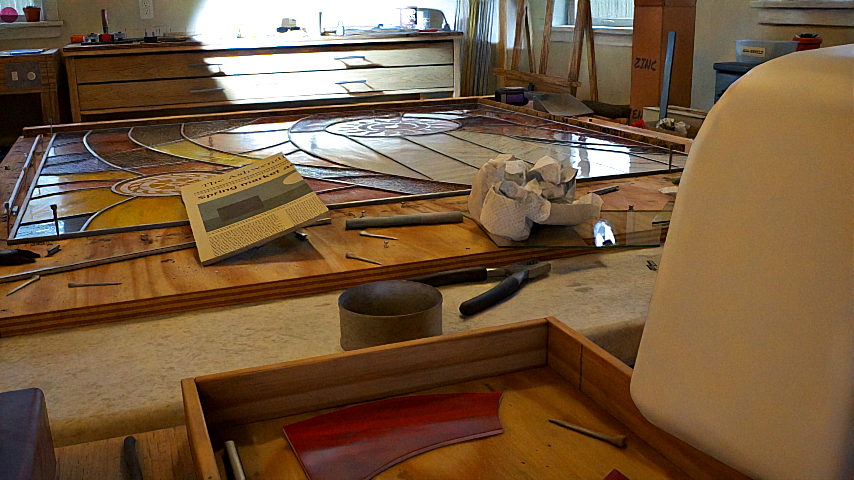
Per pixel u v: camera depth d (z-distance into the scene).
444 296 0.776
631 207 1.006
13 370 0.628
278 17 4.389
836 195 0.066
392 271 0.815
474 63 5.110
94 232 0.939
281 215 0.876
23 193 1.178
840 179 0.066
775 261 0.070
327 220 0.971
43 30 4.157
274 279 0.775
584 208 0.870
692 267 0.077
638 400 0.081
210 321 0.724
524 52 4.801
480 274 0.810
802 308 0.067
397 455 0.446
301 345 0.669
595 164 1.277
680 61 2.951
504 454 0.451
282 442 0.468
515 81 4.288
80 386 0.600
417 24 4.583
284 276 0.783
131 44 3.732
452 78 4.403
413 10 4.716
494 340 0.539
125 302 0.725
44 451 0.403
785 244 0.069
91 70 3.731
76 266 0.817
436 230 0.933
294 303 0.765
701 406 0.075
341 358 0.501
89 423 0.549
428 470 0.437
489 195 0.841
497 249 0.856
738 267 0.073
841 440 0.064
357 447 0.455
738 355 0.072
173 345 0.673
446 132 1.630
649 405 0.080
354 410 0.498
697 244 0.077
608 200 1.059
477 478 0.428
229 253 0.822
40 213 1.037
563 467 0.436
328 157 1.383
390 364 0.514
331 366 0.500
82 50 3.655
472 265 0.847
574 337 0.523
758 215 0.071
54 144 1.602
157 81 3.852
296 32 4.047
